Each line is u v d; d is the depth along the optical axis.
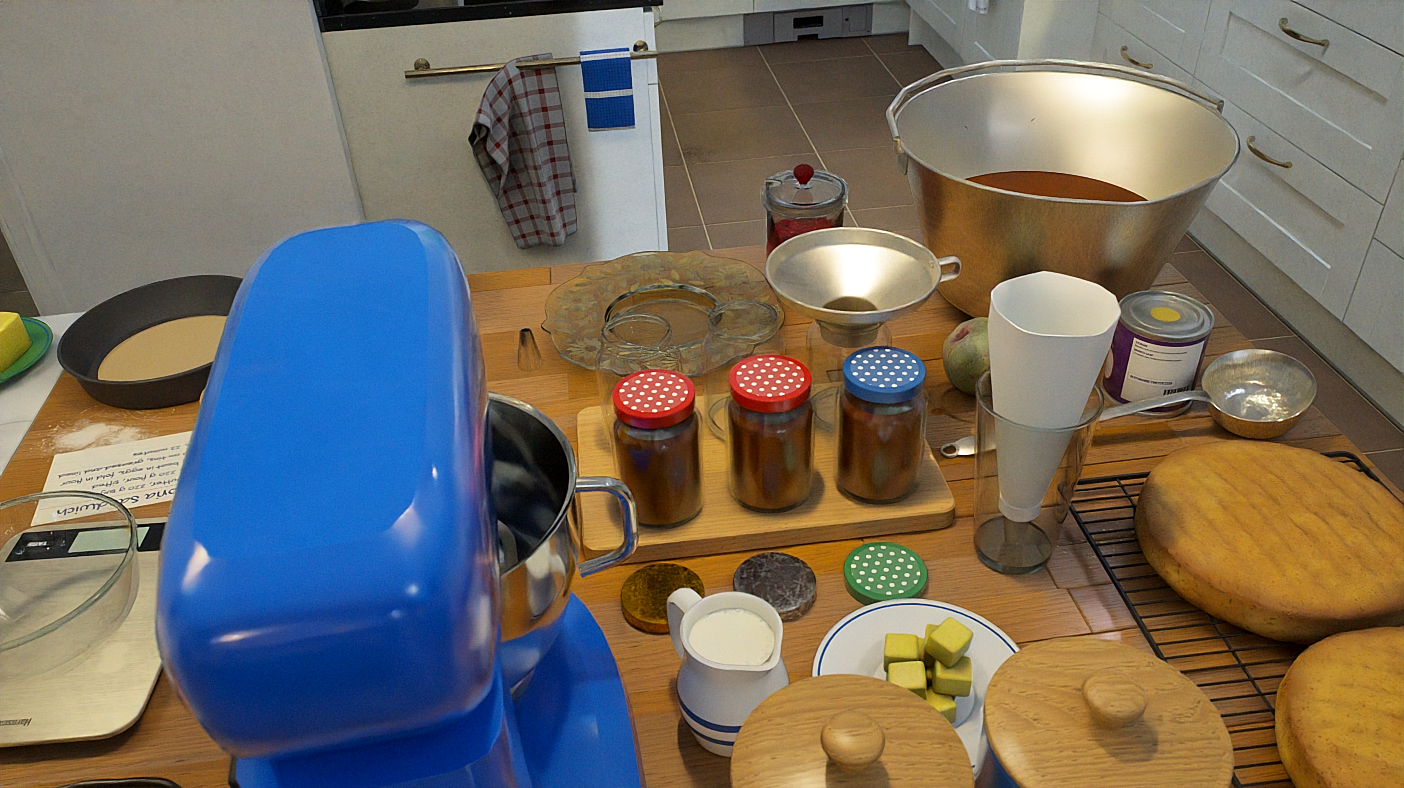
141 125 2.152
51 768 0.736
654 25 2.370
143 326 1.187
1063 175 1.204
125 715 0.746
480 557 0.432
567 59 2.187
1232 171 2.856
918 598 0.823
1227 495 0.822
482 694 0.447
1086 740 0.535
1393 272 2.320
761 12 4.576
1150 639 0.766
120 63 2.081
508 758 0.486
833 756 0.511
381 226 0.598
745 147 3.800
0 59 2.050
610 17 2.202
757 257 1.265
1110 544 0.843
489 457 0.519
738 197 3.485
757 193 3.503
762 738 0.546
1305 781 0.652
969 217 1.002
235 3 2.047
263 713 0.397
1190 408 1.003
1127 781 0.517
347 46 2.167
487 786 0.472
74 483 0.979
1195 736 0.536
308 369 0.487
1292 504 0.812
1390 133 2.286
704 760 0.719
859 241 0.955
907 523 0.878
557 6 2.175
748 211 3.403
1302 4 2.510
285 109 2.171
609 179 2.401
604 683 0.732
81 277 2.317
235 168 2.226
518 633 0.627
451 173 2.346
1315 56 2.486
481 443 0.491
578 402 1.048
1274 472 0.844
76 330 1.127
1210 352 1.073
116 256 2.300
